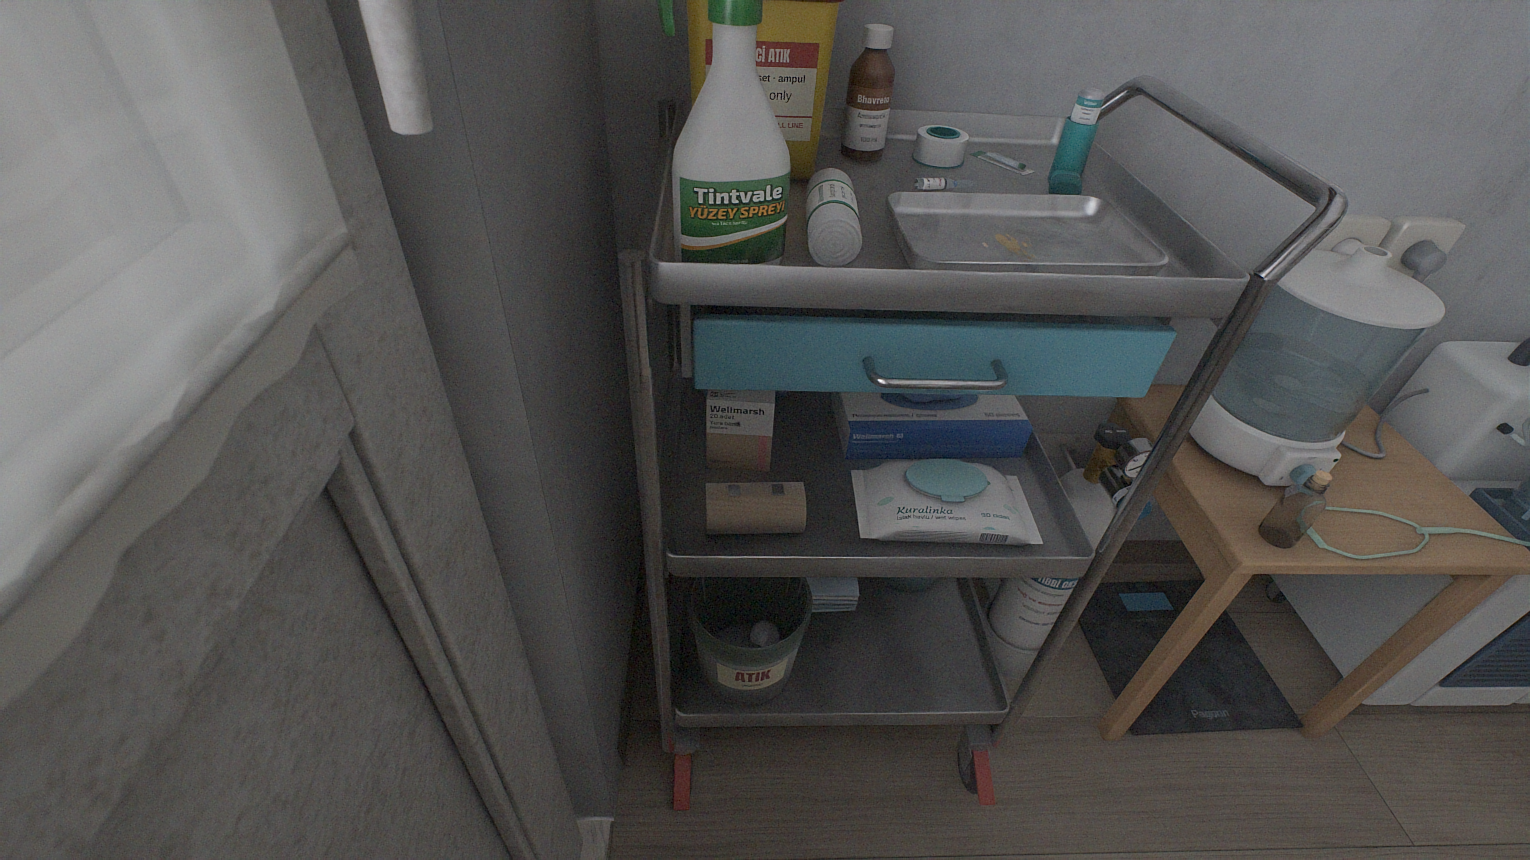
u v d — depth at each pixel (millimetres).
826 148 739
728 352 525
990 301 493
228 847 283
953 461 763
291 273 253
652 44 744
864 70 661
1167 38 758
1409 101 811
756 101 446
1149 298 496
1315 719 1074
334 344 311
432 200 388
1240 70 782
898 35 747
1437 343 1039
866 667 957
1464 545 824
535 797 672
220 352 216
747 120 450
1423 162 859
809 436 851
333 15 329
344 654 368
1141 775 1039
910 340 524
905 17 736
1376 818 1009
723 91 438
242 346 223
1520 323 1021
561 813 788
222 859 279
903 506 724
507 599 573
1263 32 758
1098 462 903
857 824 967
